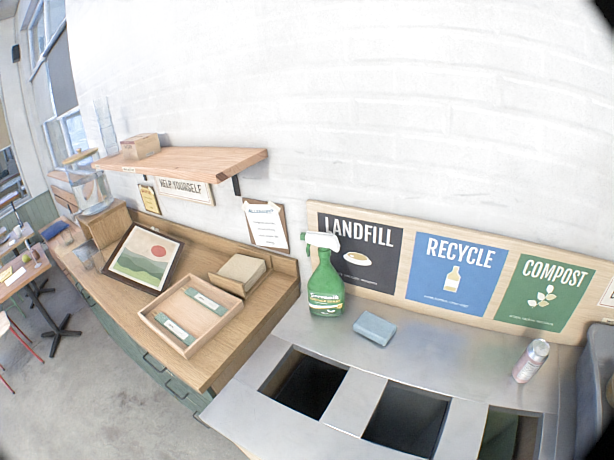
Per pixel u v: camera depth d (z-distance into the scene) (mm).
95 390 1440
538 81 362
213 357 716
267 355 713
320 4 519
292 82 660
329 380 985
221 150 846
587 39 242
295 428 526
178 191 1127
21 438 921
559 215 447
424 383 573
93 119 1334
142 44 854
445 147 546
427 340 681
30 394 1275
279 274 1003
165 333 788
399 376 606
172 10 713
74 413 1244
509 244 532
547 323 535
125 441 1149
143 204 1404
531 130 418
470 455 381
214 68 755
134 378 1565
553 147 401
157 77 897
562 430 320
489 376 535
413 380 587
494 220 551
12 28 1844
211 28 686
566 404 371
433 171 587
